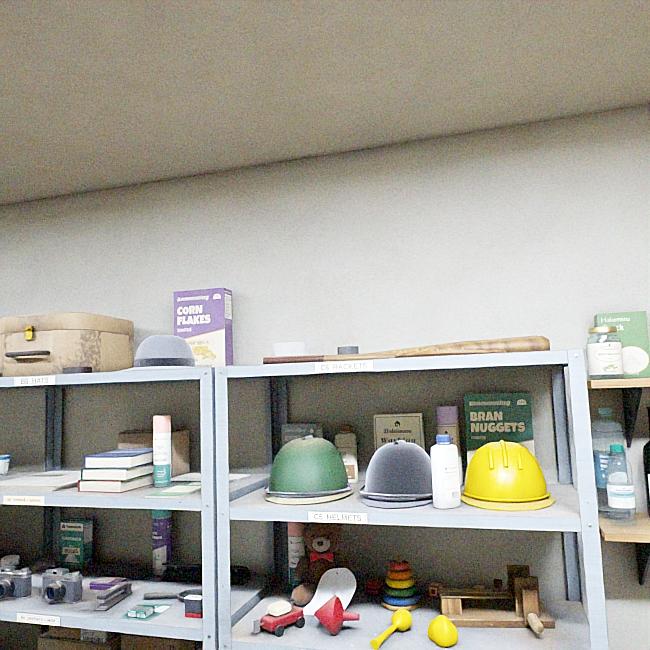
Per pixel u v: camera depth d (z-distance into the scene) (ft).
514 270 5.894
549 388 5.690
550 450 5.634
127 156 6.464
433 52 4.646
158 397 6.963
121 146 6.200
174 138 6.049
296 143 6.275
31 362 5.947
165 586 5.997
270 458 6.395
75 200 7.608
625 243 5.614
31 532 7.314
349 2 4.008
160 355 5.633
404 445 5.035
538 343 5.335
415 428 5.714
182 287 7.011
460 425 5.904
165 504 5.096
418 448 5.076
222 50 4.520
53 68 4.688
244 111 5.518
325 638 4.768
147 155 6.456
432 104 5.506
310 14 4.122
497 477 4.628
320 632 4.889
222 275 6.867
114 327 6.400
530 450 5.379
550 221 5.837
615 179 5.695
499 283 5.925
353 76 4.963
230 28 4.250
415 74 4.965
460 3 4.059
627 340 5.336
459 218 6.108
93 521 7.064
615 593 5.356
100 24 4.153
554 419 5.650
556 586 5.505
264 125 5.823
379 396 6.177
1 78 4.808
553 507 4.491
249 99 5.294
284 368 4.890
